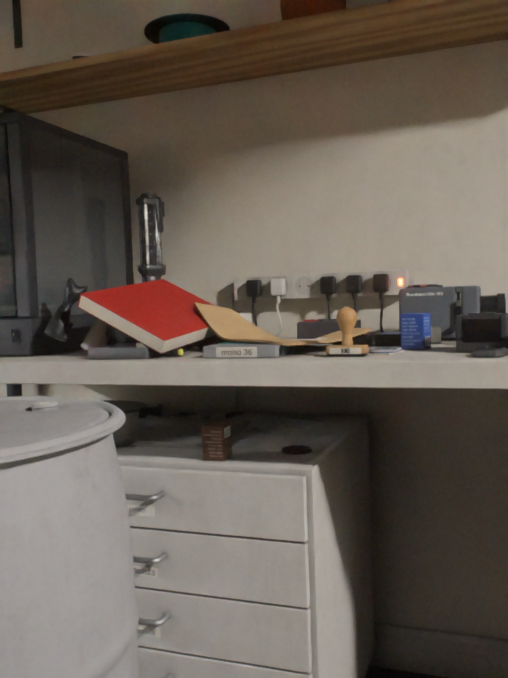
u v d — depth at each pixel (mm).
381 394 1556
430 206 1493
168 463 1158
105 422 812
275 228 1618
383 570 1581
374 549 1585
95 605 765
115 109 1745
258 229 1633
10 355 1296
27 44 1824
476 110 1448
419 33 1367
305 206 1589
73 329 1405
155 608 1166
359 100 1531
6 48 1848
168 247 1718
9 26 1840
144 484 1158
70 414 894
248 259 1646
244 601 1112
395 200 1518
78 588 742
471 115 1452
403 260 1520
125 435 1314
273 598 1089
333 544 1200
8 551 684
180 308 1276
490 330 1017
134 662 865
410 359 964
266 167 1616
